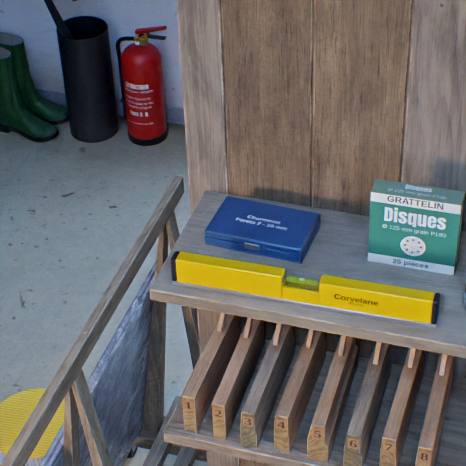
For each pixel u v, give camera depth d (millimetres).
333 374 1976
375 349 1990
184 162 4750
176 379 3780
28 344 3930
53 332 3973
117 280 2627
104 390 2824
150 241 2775
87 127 4833
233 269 1757
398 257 1817
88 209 4517
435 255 1794
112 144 4869
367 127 1834
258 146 1918
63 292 4135
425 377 2084
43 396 2351
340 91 1809
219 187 1993
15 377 3809
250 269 1754
